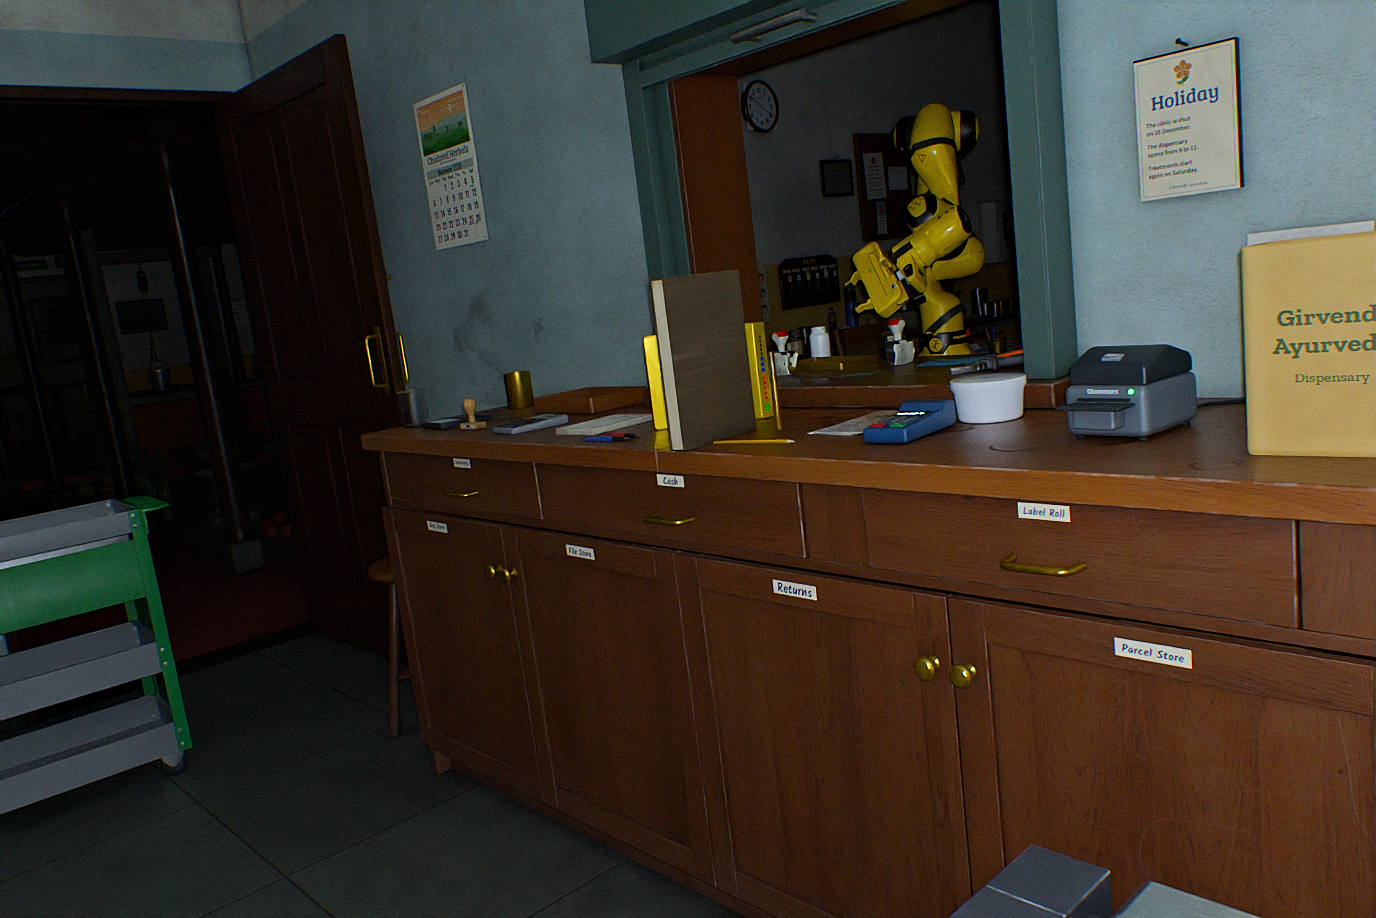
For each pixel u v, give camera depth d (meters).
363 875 2.330
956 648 1.441
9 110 6.261
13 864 2.584
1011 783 1.430
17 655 3.004
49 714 3.649
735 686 1.812
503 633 2.364
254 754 3.079
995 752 1.432
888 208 6.682
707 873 1.969
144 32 3.728
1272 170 1.524
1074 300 1.781
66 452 13.822
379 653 3.870
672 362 1.730
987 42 7.403
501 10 2.776
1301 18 1.460
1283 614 1.132
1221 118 1.545
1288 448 1.194
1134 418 1.374
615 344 2.711
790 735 1.735
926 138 2.556
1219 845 1.231
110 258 9.376
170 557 6.104
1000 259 7.368
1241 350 1.605
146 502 3.019
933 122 2.575
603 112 2.563
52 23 3.535
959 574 1.431
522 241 2.919
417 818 2.563
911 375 2.058
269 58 3.841
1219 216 1.589
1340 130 1.453
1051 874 0.557
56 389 15.277
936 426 1.624
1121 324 1.733
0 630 2.689
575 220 2.728
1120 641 1.261
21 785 2.736
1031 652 1.365
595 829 2.344
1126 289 1.715
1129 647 1.254
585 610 2.104
